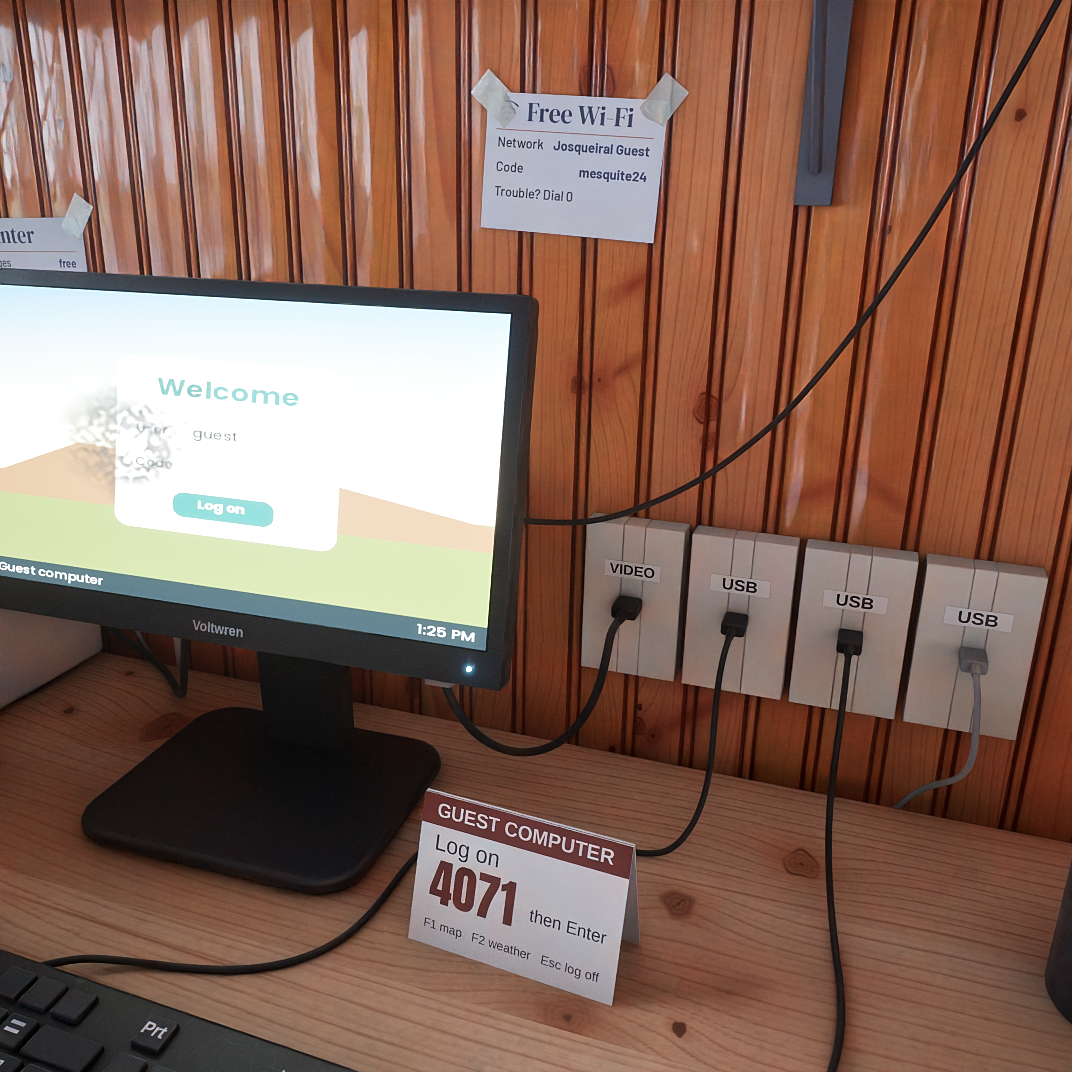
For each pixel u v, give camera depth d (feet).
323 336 1.834
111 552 2.018
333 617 1.891
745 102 1.999
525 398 1.753
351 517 1.858
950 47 1.852
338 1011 1.675
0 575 2.105
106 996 1.609
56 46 2.460
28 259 2.677
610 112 2.077
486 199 2.216
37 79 2.506
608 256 2.175
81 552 2.039
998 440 2.038
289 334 1.853
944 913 1.929
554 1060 1.589
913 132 1.913
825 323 2.071
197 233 2.492
